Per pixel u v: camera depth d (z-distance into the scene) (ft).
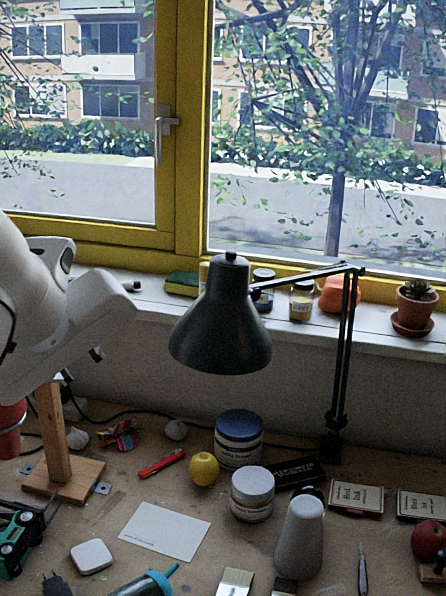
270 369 4.198
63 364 2.189
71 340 2.126
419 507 3.601
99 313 2.132
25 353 2.017
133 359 4.453
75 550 3.211
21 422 2.879
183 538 3.400
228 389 4.362
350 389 4.113
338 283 4.034
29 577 3.050
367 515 3.608
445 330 3.944
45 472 3.770
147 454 4.090
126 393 4.619
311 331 3.869
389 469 4.015
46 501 3.606
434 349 3.702
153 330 4.292
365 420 4.197
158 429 4.352
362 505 3.622
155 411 4.556
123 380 4.568
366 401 4.125
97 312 2.058
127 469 3.936
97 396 4.710
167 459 3.998
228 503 3.689
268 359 2.568
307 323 3.973
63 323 2.064
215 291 2.464
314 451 4.185
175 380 4.443
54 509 3.549
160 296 4.262
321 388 4.166
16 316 1.646
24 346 1.889
